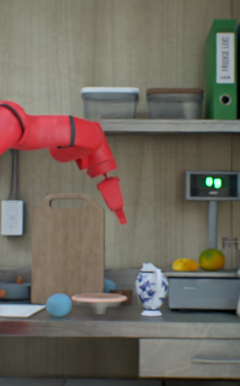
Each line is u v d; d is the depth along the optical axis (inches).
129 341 87.93
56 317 66.81
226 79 79.25
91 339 88.10
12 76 90.41
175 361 64.96
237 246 88.22
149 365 65.01
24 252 89.01
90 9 90.61
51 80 90.22
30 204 89.35
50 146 59.92
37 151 89.73
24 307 73.28
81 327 64.63
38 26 90.69
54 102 90.04
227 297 71.56
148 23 90.27
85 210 76.65
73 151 62.96
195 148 89.12
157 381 83.36
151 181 89.04
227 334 64.18
